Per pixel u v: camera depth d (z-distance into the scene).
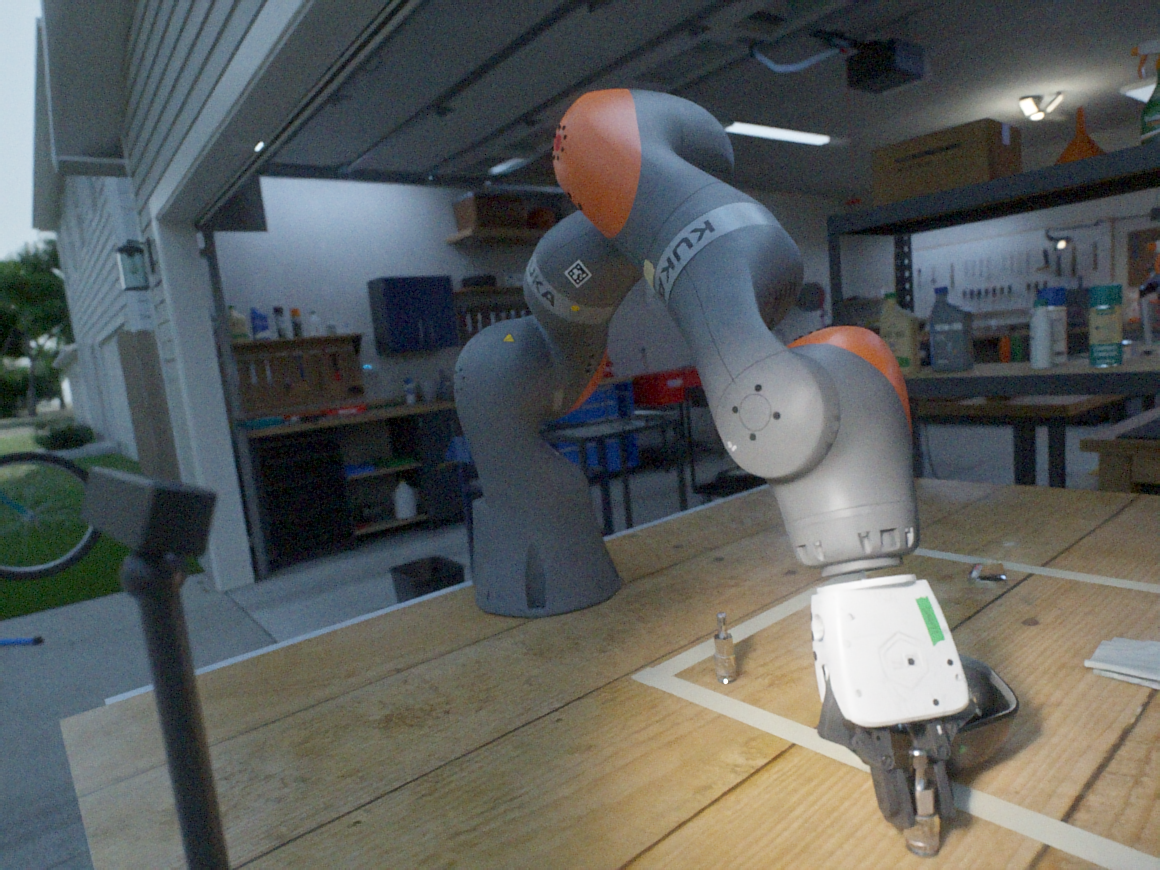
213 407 4.142
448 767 0.706
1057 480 2.148
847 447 0.547
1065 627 0.872
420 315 5.353
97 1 3.707
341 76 2.217
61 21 3.743
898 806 0.525
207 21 2.651
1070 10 3.836
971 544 1.212
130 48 3.859
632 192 0.712
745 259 0.633
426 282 5.370
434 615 1.134
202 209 4.138
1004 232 7.530
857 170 7.411
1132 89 5.321
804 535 0.572
